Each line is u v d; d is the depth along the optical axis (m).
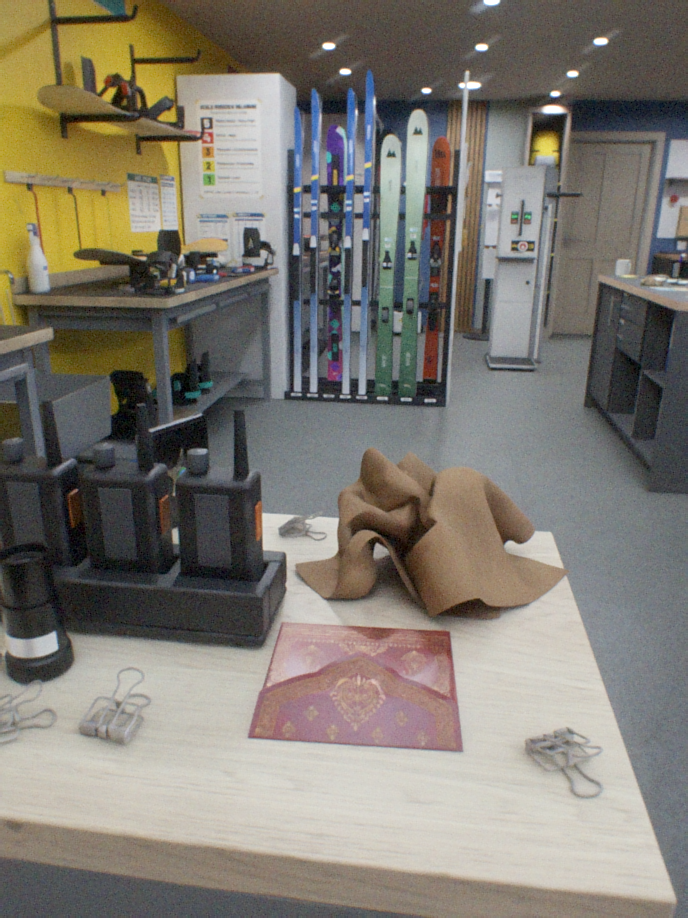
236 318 4.621
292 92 4.479
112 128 3.468
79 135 3.159
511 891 0.318
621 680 1.874
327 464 3.512
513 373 5.699
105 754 0.389
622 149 7.075
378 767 0.383
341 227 4.637
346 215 4.398
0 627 0.508
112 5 3.371
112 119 2.970
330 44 4.867
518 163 7.152
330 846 0.334
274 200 4.344
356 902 0.333
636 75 5.678
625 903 0.311
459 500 0.556
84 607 0.493
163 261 2.710
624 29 4.347
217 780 0.373
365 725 0.407
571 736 0.399
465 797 0.364
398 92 6.667
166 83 4.094
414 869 0.323
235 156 4.289
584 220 7.355
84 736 0.403
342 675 0.430
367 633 0.505
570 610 0.542
